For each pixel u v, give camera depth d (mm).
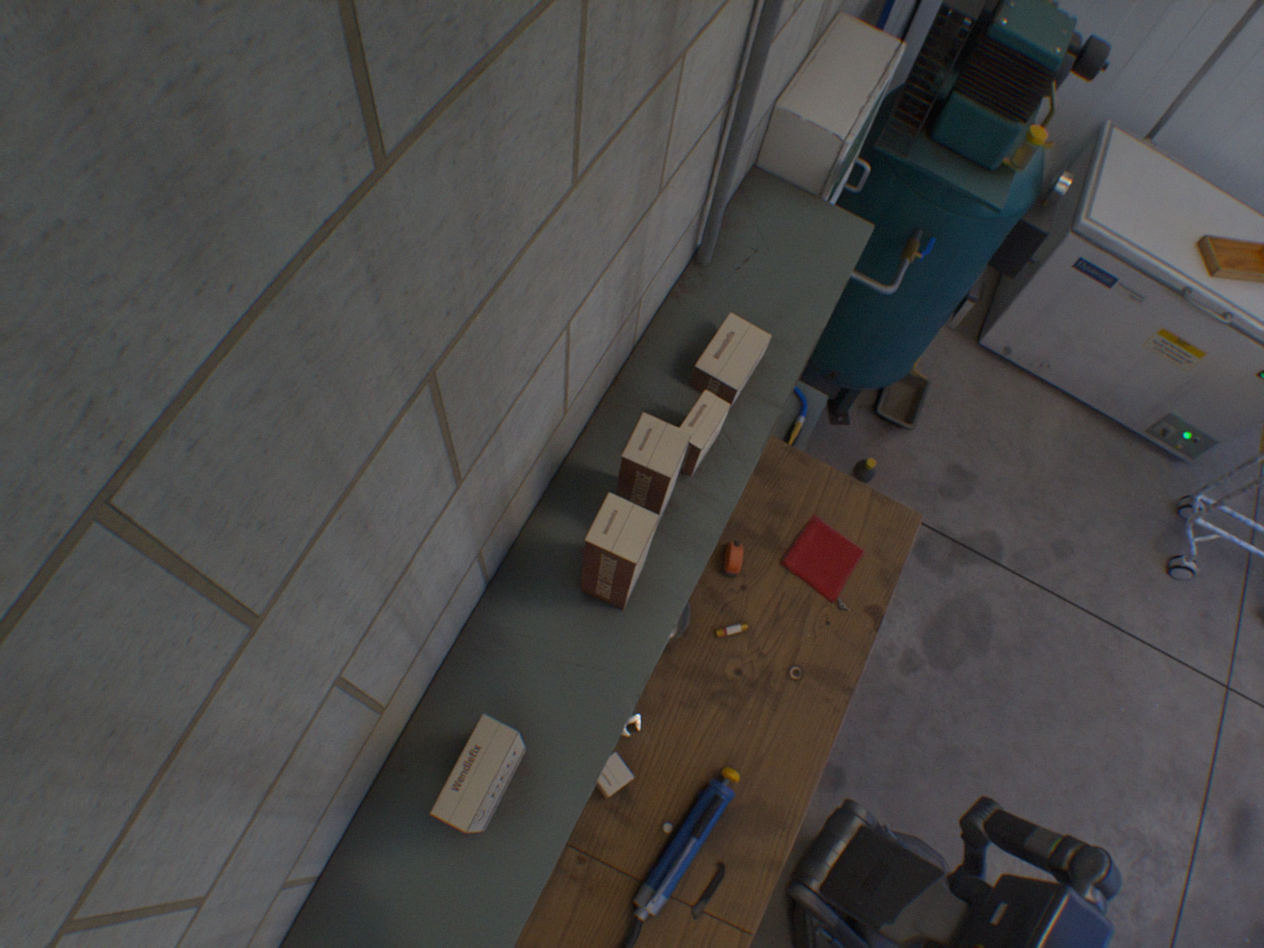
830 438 3208
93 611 326
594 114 617
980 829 1907
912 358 2840
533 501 1089
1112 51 2858
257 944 769
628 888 1685
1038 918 1565
